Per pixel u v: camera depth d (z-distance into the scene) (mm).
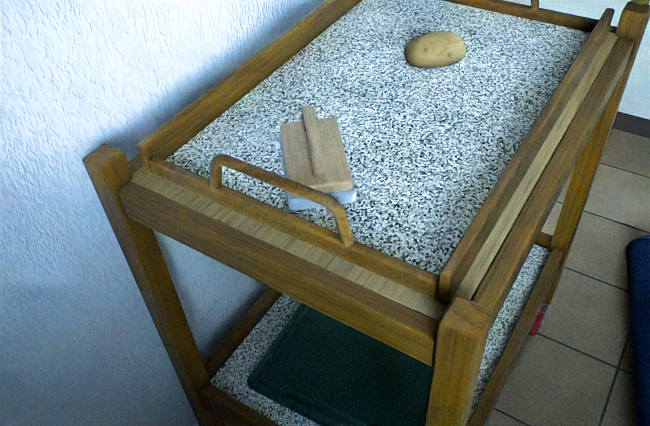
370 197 580
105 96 645
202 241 581
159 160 613
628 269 1278
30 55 555
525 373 1166
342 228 505
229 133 665
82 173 655
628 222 1437
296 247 547
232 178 610
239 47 810
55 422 755
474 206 563
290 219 543
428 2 866
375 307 494
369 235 544
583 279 1322
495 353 942
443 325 439
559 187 603
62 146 620
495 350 946
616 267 1341
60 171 629
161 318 769
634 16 760
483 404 864
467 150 623
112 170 601
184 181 599
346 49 783
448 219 553
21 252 622
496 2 826
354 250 514
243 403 885
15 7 527
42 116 588
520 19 816
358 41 796
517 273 547
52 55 574
